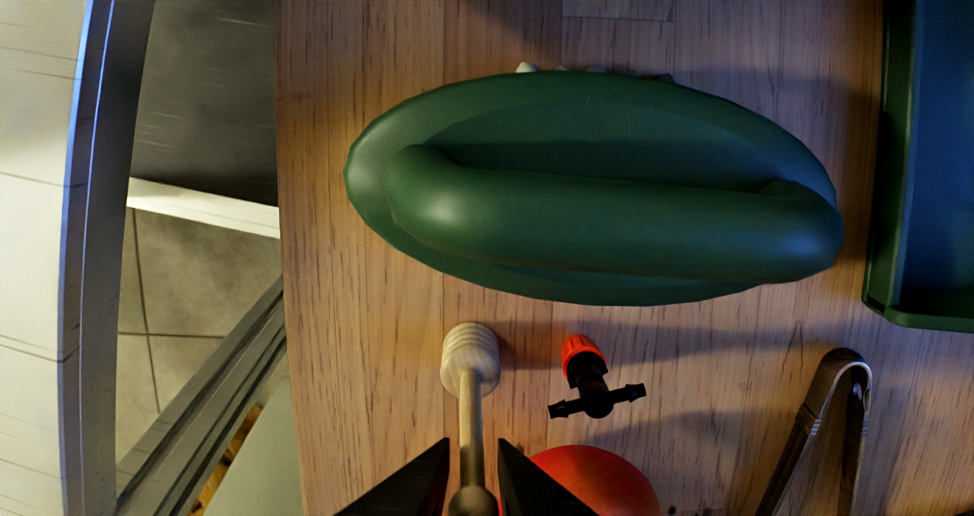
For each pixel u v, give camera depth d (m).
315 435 0.275
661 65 0.245
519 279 0.215
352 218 0.255
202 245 1.182
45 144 0.206
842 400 0.279
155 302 1.205
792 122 0.250
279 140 0.248
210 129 0.890
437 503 0.173
